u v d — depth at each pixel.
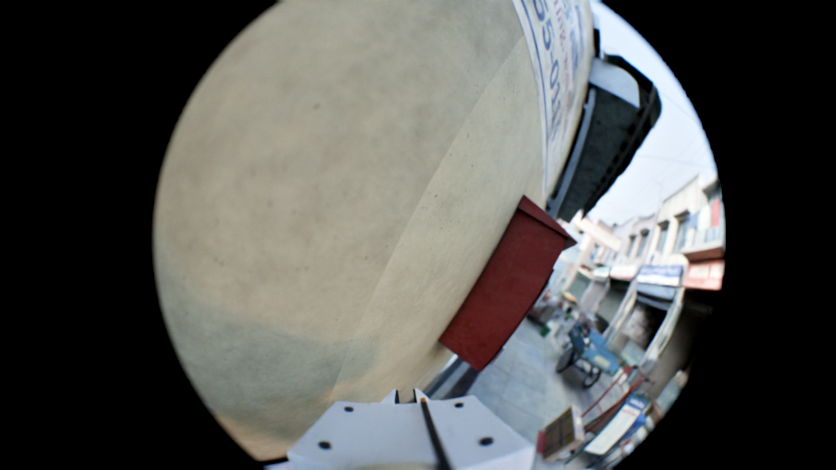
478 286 0.392
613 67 0.563
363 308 0.145
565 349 3.869
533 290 0.343
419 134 0.105
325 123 0.063
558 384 2.206
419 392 0.154
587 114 0.728
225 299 0.051
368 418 0.079
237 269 0.055
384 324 0.184
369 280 0.135
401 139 0.098
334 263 0.103
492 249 0.371
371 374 0.226
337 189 0.084
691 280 1.576
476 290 0.392
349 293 0.124
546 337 4.184
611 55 0.526
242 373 0.061
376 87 0.069
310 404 0.139
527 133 0.237
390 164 0.101
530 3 0.080
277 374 0.090
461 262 0.267
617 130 0.863
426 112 0.099
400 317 0.205
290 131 0.053
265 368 0.080
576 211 2.904
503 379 2.000
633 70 0.472
